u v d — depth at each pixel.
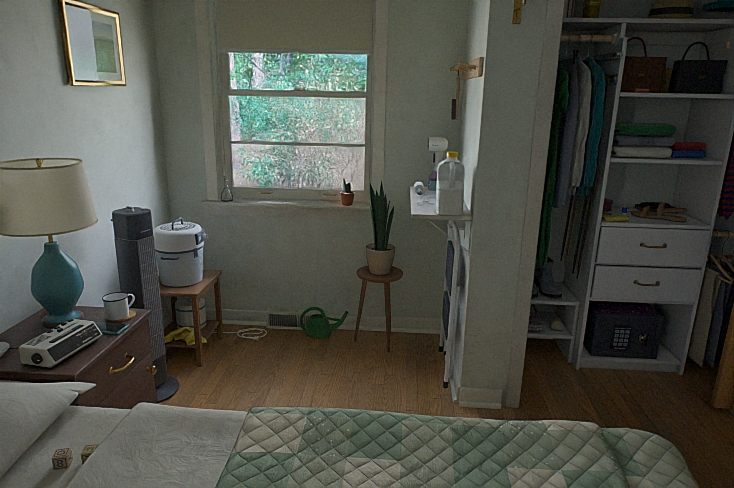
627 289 2.738
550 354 3.069
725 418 2.490
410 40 2.865
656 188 2.992
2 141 1.861
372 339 3.213
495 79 2.146
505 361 2.492
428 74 2.907
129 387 1.937
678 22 2.427
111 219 2.388
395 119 2.987
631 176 2.984
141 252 2.362
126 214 2.298
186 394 2.601
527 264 2.335
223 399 2.566
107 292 2.569
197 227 2.833
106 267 2.552
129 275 2.378
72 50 2.204
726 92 2.540
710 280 2.721
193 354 2.991
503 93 2.159
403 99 2.953
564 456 1.293
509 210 2.291
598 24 2.529
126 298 1.959
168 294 2.738
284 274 3.296
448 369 2.605
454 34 2.841
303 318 3.302
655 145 2.580
